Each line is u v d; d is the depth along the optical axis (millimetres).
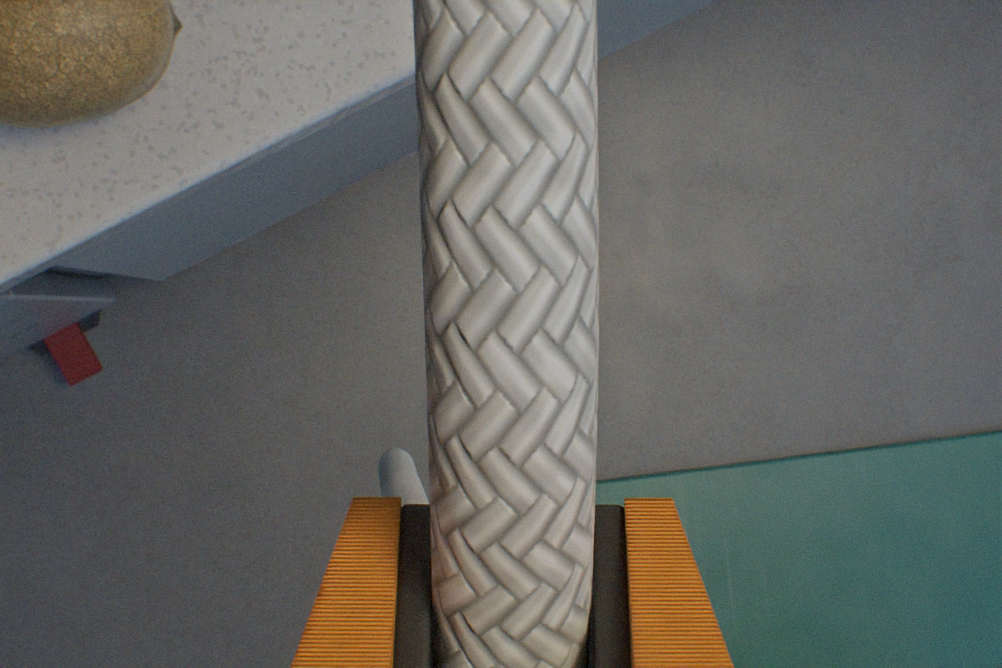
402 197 1455
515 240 125
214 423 1450
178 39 553
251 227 1289
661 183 1467
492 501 133
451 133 124
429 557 147
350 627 140
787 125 1472
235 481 1451
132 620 1448
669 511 149
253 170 898
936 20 1477
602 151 1464
